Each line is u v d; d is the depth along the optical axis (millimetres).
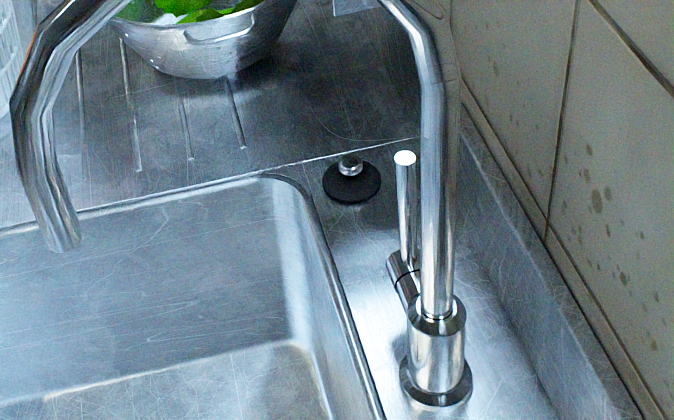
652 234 492
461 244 791
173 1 1076
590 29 513
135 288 957
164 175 912
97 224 891
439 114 506
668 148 455
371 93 959
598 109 525
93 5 428
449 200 553
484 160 726
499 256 716
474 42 722
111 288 951
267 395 999
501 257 712
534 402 671
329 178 863
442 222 564
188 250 933
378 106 942
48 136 477
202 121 965
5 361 998
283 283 984
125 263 931
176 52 935
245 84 1002
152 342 1016
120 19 911
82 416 1014
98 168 934
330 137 917
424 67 487
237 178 898
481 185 724
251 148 923
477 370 697
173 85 1019
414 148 888
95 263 924
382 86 965
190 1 1081
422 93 506
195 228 915
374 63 996
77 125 991
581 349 588
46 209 506
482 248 759
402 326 737
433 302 618
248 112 965
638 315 530
